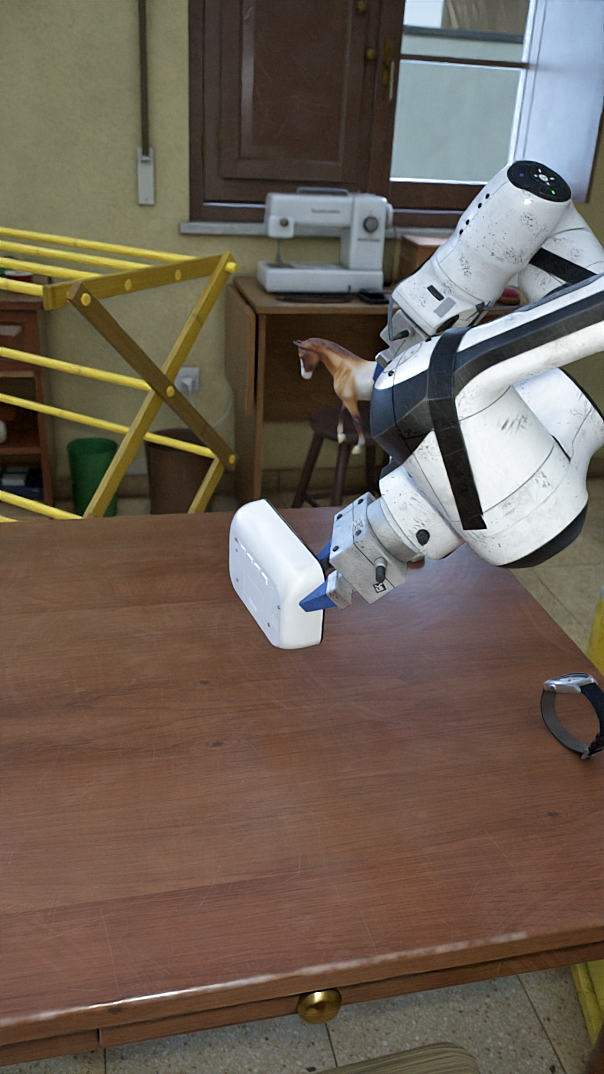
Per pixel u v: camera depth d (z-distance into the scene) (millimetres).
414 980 709
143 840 707
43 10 2437
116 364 2906
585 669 961
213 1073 1290
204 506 1601
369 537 737
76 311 2805
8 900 648
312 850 707
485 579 1135
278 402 3045
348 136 2794
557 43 2673
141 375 1338
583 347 534
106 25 2486
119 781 766
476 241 929
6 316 2307
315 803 755
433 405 581
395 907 661
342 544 755
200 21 2577
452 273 958
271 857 698
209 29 2593
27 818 721
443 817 748
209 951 618
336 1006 651
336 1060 1318
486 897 674
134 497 3110
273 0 2584
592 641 1337
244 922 642
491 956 646
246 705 871
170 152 2665
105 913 642
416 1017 1387
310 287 2639
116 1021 586
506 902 671
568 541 633
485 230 919
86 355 2872
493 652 982
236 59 2628
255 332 2585
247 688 897
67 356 2859
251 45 2623
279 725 846
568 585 2699
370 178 2869
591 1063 865
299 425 3147
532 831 739
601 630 1311
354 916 652
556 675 948
